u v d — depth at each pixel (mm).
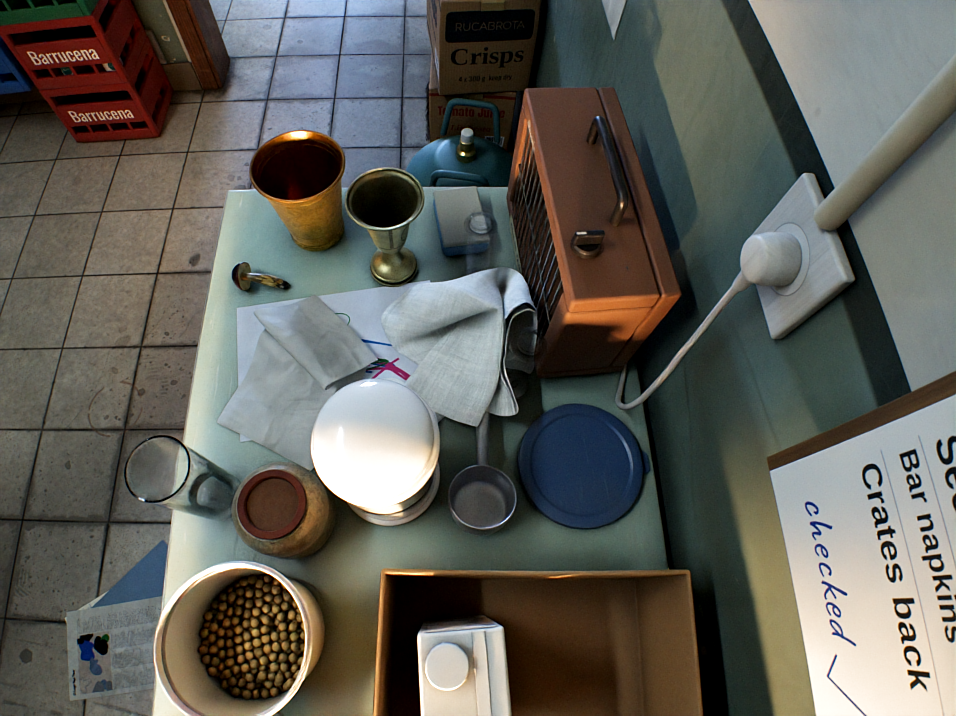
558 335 509
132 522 1318
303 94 1937
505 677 352
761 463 406
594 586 535
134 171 1764
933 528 206
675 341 560
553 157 512
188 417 586
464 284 595
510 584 532
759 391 409
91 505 1327
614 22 701
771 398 394
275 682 466
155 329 1535
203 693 429
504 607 523
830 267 313
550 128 527
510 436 597
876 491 239
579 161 512
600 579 537
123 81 1589
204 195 1734
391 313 624
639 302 462
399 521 547
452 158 1219
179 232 1672
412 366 623
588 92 552
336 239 679
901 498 224
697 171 499
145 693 1164
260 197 710
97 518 1316
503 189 734
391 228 543
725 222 453
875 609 236
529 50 1172
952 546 196
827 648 267
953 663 190
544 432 592
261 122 1873
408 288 663
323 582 527
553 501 563
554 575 420
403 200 591
